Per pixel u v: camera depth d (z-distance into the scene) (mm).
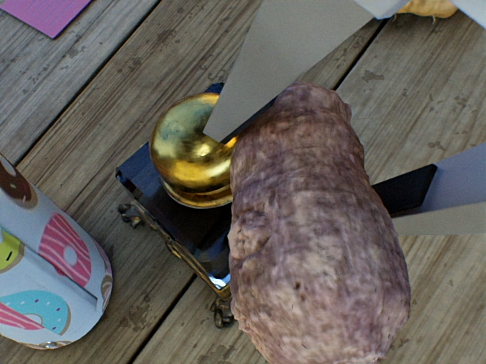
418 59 347
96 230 356
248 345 298
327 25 89
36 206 257
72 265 284
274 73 110
